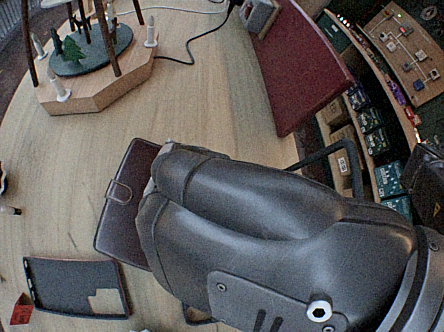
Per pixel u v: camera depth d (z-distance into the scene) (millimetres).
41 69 146
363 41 995
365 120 1122
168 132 243
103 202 185
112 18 179
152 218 54
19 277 91
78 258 150
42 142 164
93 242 151
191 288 51
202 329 175
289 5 226
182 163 52
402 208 826
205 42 331
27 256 107
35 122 162
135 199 184
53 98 150
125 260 159
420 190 112
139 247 170
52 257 133
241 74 331
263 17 279
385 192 977
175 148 75
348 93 1247
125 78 206
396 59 926
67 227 156
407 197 802
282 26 259
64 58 157
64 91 149
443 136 670
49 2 59
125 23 228
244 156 274
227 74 317
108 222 165
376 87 1258
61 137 180
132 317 151
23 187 135
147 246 59
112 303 148
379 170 1030
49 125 173
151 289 174
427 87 713
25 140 149
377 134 1029
